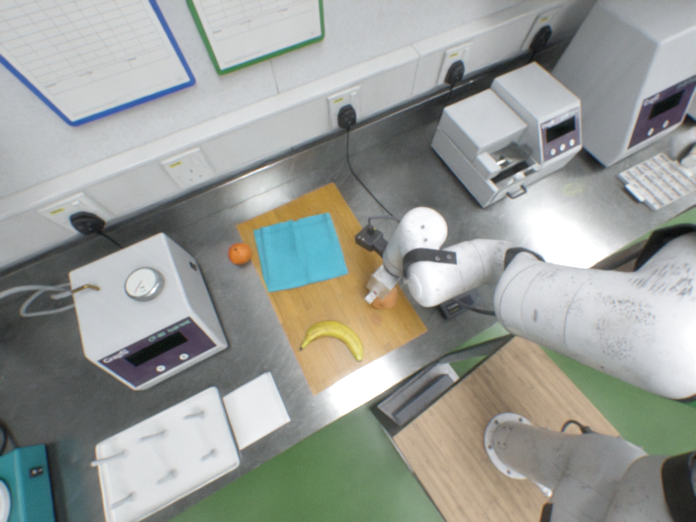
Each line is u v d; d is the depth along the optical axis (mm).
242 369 679
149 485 595
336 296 741
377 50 688
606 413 1423
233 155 681
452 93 901
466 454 643
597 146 857
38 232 606
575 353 244
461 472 630
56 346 702
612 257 1484
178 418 640
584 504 369
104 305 573
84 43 432
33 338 709
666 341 187
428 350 691
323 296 741
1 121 469
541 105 748
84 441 628
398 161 899
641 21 680
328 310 728
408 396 1322
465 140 765
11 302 744
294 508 1295
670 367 186
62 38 417
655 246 270
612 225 810
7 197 558
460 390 691
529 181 813
